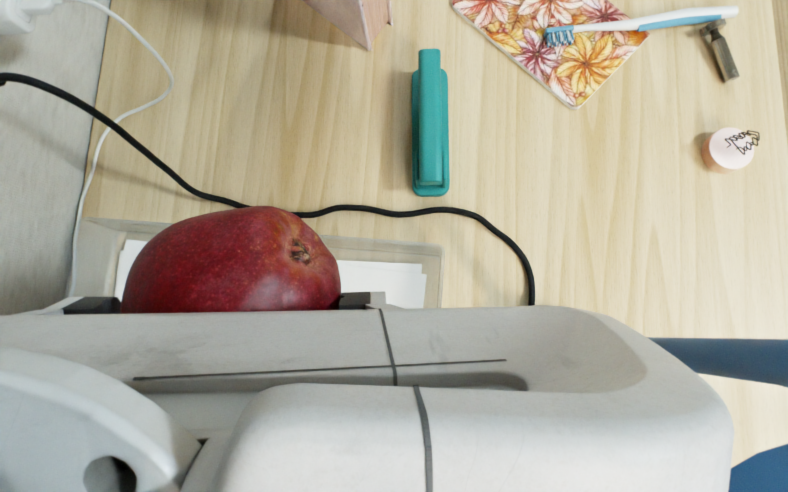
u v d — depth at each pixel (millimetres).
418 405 53
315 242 166
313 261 161
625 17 504
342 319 110
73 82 507
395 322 108
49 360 60
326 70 522
